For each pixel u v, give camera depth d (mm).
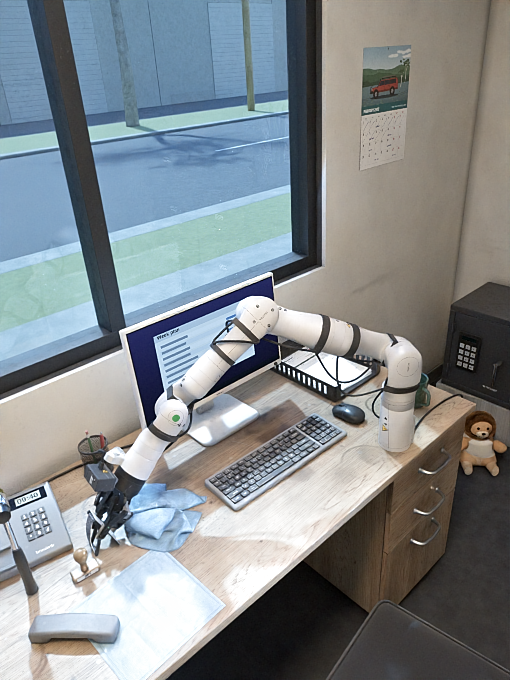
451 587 1937
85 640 1074
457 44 2248
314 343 1336
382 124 2074
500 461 2504
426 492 1702
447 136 2419
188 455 1562
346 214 2100
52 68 1275
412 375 1398
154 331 1411
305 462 1492
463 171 2617
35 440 1479
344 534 1775
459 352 2597
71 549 1281
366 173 2104
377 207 2226
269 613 1891
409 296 2643
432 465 1664
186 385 1246
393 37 1961
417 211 2446
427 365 3030
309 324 1333
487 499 2300
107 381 1580
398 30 1967
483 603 1874
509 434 2557
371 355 1440
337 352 1352
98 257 1484
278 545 1253
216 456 1550
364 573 1771
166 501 1357
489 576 1968
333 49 1777
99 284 1531
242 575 1187
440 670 1239
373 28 1875
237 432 1644
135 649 1050
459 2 2165
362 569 1771
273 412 1725
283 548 1245
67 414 1523
